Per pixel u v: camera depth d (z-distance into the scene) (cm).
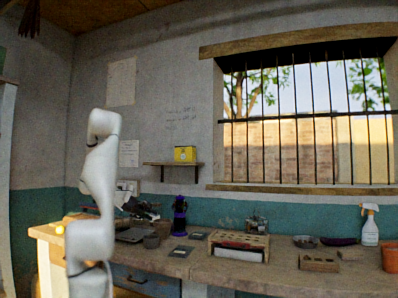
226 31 155.5
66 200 203.3
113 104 189.3
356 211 117.3
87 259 45.2
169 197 162.2
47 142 190.5
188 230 140.6
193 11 167.1
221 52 155.4
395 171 132.4
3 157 129.8
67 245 43.1
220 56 155.7
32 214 174.1
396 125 129.8
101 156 60.8
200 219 151.9
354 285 68.2
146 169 171.6
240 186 143.3
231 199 144.9
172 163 144.1
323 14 131.2
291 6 139.3
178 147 148.3
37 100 181.4
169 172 163.8
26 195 170.4
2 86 132.2
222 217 146.2
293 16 138.4
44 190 186.0
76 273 43.1
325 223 123.0
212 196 149.9
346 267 82.6
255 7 148.7
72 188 201.1
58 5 168.2
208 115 155.7
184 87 164.6
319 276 77.5
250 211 139.8
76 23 195.7
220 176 168.7
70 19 188.9
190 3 168.8
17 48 162.4
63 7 171.5
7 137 132.5
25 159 171.1
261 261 92.9
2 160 129.1
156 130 170.9
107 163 60.2
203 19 163.3
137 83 181.5
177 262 93.3
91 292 43.6
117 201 94.2
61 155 203.8
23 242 164.4
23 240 164.6
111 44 196.9
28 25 114.2
